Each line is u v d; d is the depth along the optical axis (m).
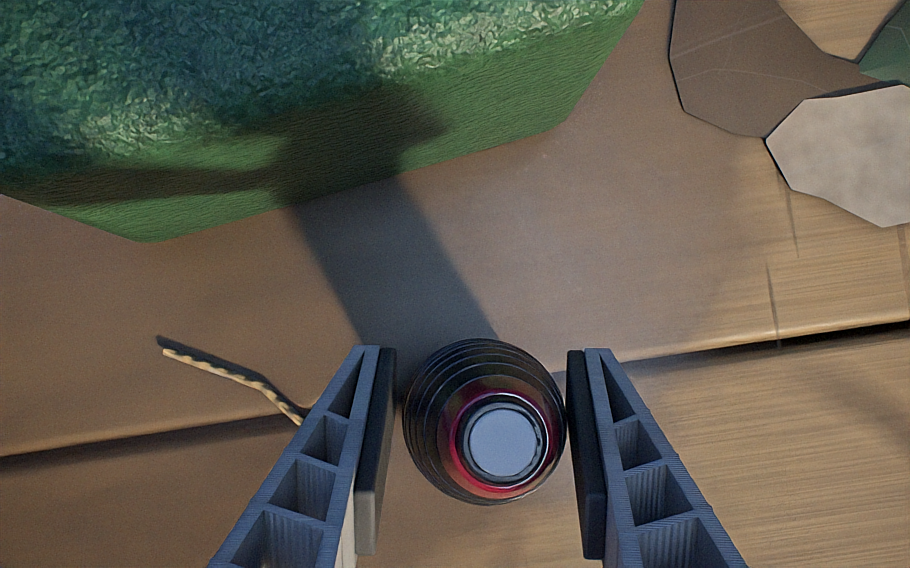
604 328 0.209
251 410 0.207
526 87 0.158
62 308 0.207
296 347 0.208
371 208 0.209
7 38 0.130
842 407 0.210
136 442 0.215
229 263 0.208
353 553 0.122
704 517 0.114
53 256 0.207
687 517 0.114
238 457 0.207
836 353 0.211
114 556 0.206
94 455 0.207
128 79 0.130
